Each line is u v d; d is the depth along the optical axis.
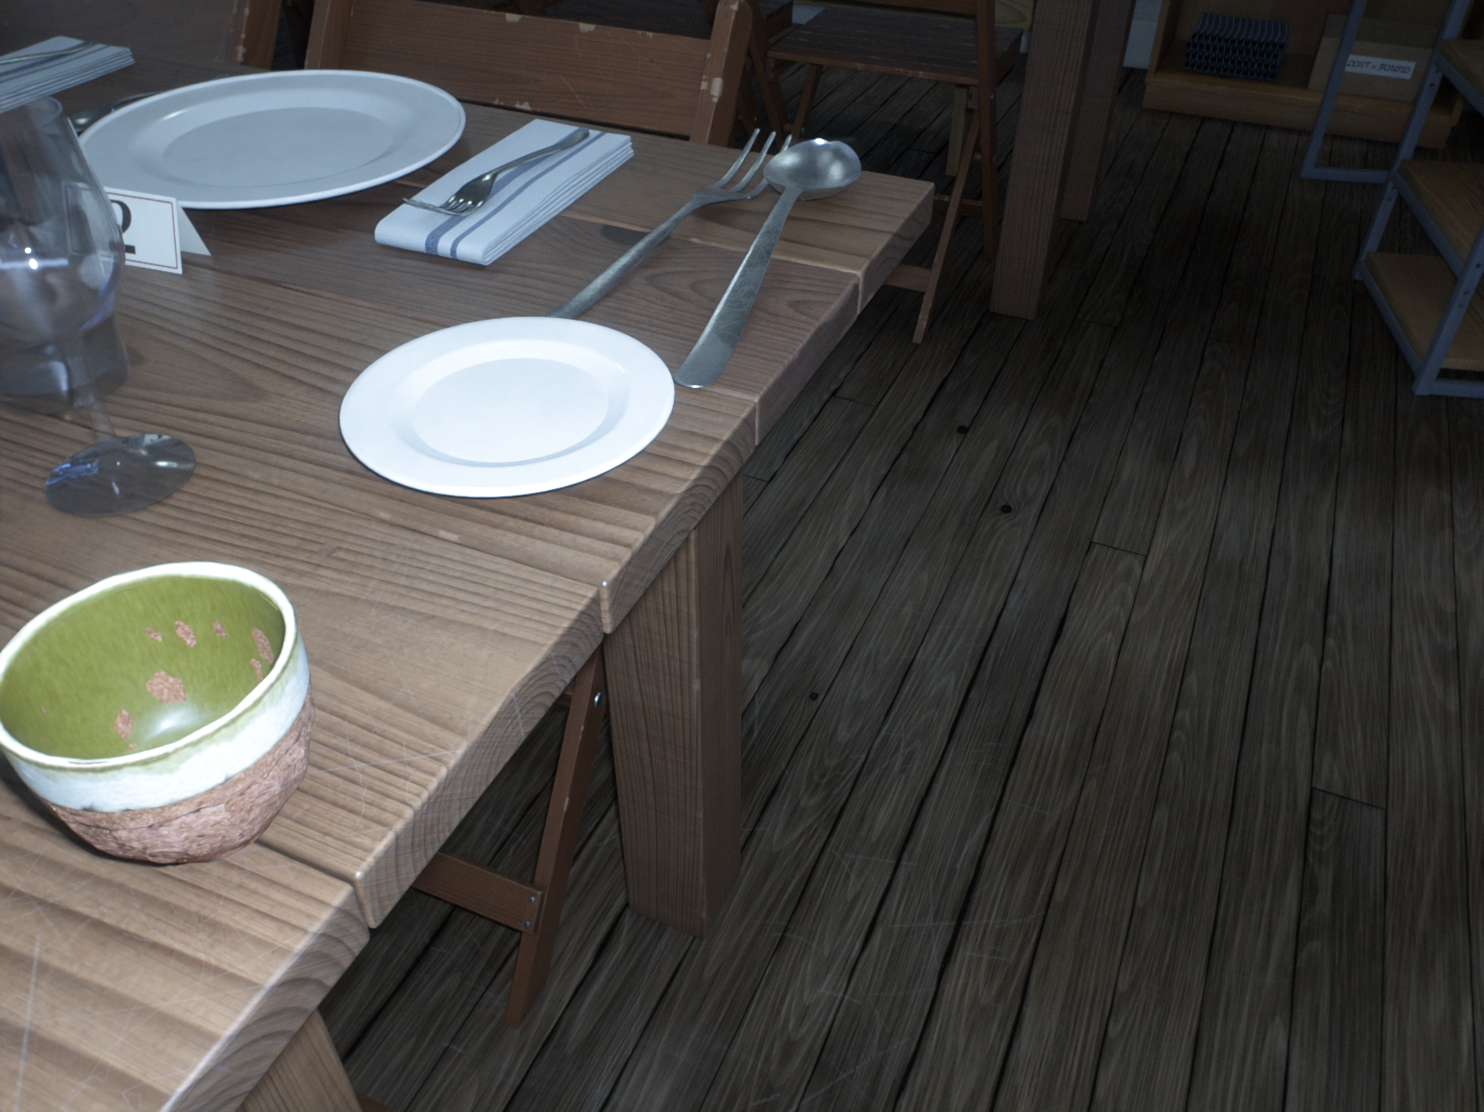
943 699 1.481
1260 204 2.706
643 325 0.668
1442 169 2.201
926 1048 1.124
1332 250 2.516
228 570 0.383
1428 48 2.888
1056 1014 1.152
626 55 1.066
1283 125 3.101
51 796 0.331
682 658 0.956
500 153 0.839
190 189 0.767
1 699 0.343
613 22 2.256
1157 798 1.361
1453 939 1.220
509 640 0.466
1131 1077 1.104
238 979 0.351
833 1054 1.119
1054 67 1.974
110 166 0.796
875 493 1.822
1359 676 1.518
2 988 0.348
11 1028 0.338
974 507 1.795
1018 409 2.013
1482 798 1.364
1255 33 3.094
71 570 0.497
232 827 0.357
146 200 0.704
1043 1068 1.110
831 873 1.278
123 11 1.243
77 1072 0.328
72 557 0.504
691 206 0.765
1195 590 1.648
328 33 1.140
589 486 0.547
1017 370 2.115
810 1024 1.143
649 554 0.527
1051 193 2.101
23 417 0.589
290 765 0.367
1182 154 2.947
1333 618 1.604
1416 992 1.173
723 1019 1.146
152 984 0.349
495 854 1.295
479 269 0.722
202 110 0.894
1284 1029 1.142
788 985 1.175
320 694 0.442
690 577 0.895
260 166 0.822
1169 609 1.616
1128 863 1.291
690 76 1.047
